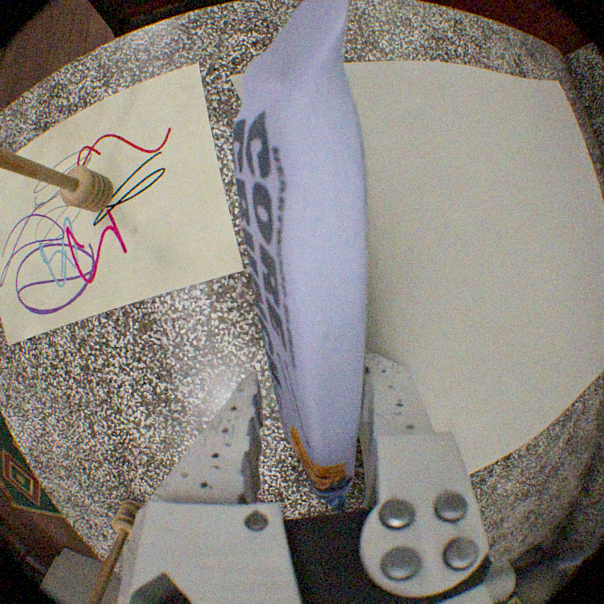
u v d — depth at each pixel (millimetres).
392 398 85
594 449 223
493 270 164
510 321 170
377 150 147
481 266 162
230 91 134
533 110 154
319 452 75
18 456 997
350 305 54
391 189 150
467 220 158
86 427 147
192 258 144
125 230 138
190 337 149
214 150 138
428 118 147
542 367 180
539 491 210
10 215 124
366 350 159
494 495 195
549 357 180
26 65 737
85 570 1001
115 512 157
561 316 177
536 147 158
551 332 177
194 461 65
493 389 175
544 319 175
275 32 131
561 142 161
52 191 128
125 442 151
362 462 170
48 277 134
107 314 142
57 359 140
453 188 154
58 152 125
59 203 130
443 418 172
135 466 154
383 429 72
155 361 148
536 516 221
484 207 158
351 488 172
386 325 159
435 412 171
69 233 133
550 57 151
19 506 1025
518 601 166
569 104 158
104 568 93
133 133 131
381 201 151
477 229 159
